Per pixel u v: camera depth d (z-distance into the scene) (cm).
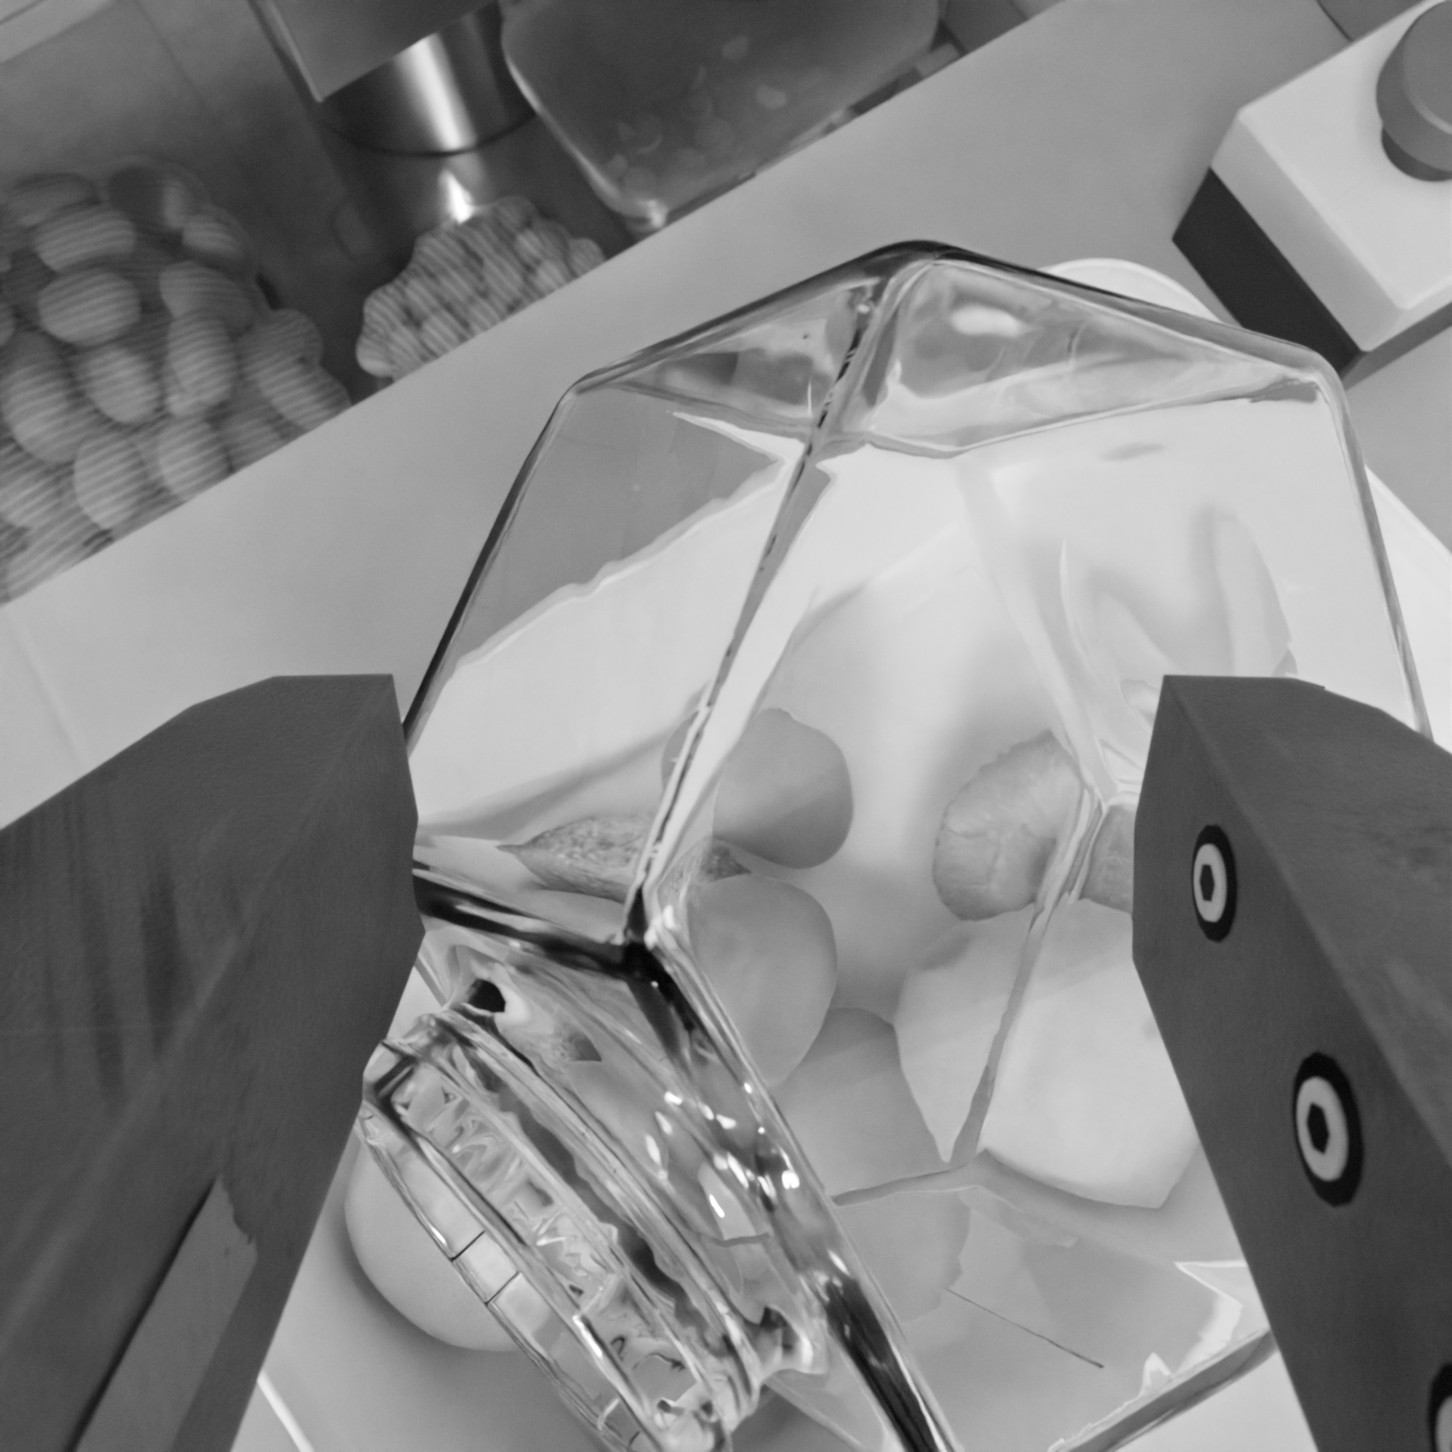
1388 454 34.0
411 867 10.5
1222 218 33.1
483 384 35.8
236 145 99.1
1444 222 29.5
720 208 36.6
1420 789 8.2
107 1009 6.6
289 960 7.8
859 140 36.9
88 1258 5.5
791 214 36.5
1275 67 36.8
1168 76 36.9
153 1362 6.0
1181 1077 9.1
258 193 98.0
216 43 101.3
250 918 7.2
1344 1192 6.5
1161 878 9.6
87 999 6.7
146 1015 6.6
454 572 34.6
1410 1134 5.9
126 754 9.0
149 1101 6.1
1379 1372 6.2
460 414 35.6
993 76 37.2
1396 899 7.2
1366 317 30.4
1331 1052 6.7
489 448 35.3
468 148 98.0
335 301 95.6
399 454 35.4
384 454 35.4
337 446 35.6
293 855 7.9
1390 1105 6.1
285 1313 22.1
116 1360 5.8
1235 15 37.2
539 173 97.2
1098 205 36.1
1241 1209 8.0
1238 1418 29.1
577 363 35.8
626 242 95.5
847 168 36.7
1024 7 96.2
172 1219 6.3
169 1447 6.2
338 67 48.0
